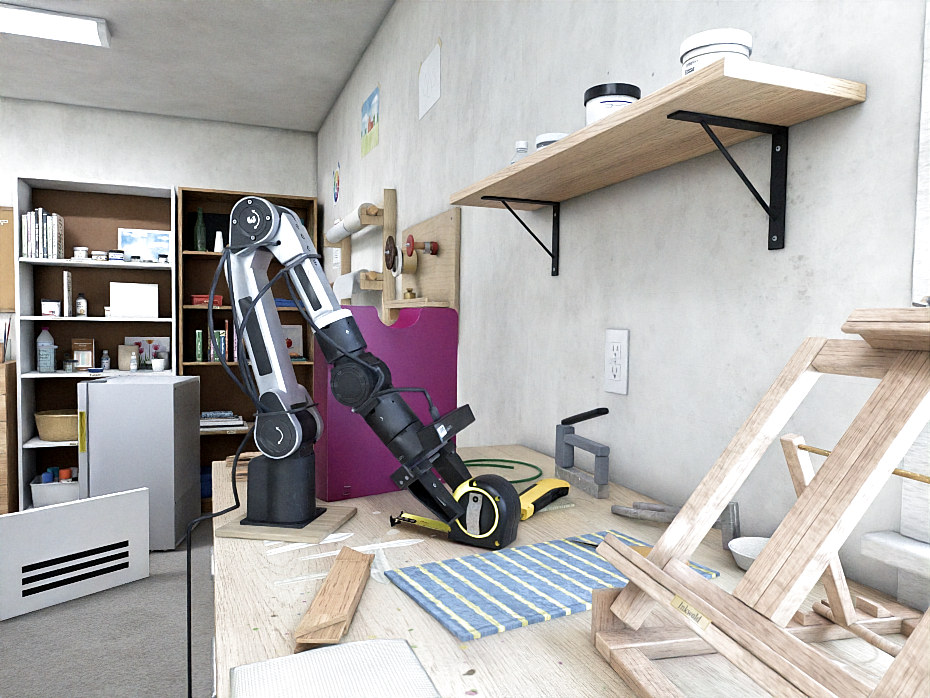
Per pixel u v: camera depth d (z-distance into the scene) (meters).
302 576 0.755
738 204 0.940
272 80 3.564
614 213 1.227
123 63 3.357
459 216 1.972
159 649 2.418
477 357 1.855
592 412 1.126
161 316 4.258
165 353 4.159
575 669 0.562
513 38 1.630
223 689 0.524
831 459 0.504
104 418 3.345
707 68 0.707
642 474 1.151
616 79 1.220
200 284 4.330
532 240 1.538
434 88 2.196
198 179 4.303
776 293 0.878
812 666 0.409
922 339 0.489
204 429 4.097
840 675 0.392
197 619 2.663
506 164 1.670
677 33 1.061
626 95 0.975
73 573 2.829
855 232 0.770
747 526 0.927
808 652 0.418
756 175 0.909
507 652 0.589
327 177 4.175
